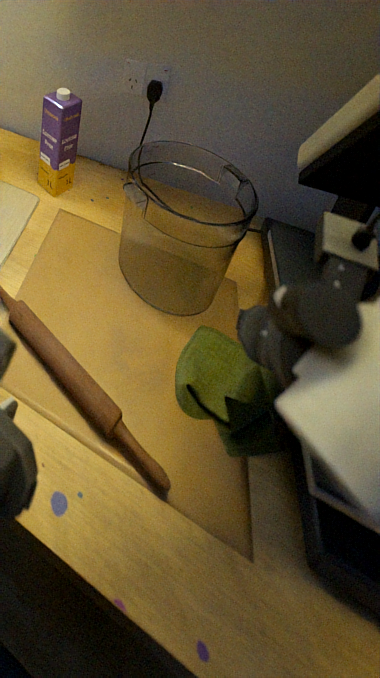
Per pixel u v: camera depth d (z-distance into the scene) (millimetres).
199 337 619
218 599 394
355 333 233
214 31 804
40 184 955
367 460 215
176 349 613
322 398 238
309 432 233
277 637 375
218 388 556
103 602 402
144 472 481
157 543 428
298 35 732
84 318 656
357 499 213
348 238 345
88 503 456
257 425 520
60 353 565
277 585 403
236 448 502
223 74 825
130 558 418
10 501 318
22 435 341
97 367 588
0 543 874
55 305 676
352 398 228
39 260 760
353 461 217
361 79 708
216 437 513
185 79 870
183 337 630
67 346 615
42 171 934
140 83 919
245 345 413
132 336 630
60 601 803
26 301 682
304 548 426
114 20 905
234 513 450
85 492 464
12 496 318
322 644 371
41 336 588
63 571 427
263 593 398
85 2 925
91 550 423
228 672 357
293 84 766
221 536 433
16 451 323
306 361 275
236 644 371
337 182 530
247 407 495
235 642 372
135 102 952
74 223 848
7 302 650
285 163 826
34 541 438
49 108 852
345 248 341
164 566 413
